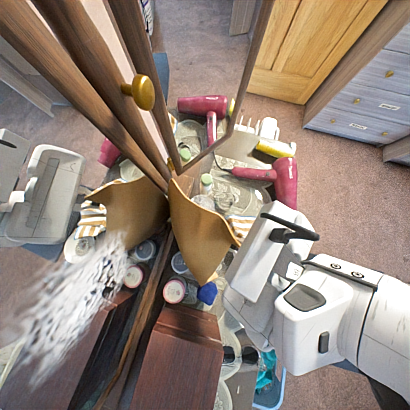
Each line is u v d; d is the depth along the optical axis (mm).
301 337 104
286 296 120
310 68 1171
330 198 1237
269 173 430
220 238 301
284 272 127
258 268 110
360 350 101
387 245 1150
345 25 920
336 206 1221
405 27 694
